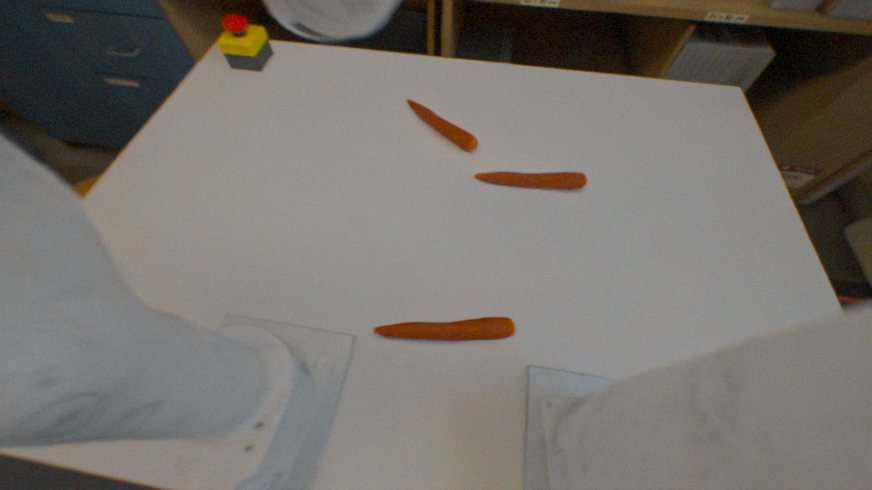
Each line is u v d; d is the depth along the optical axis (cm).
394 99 64.1
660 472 7.3
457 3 93.8
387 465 35.1
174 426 21.8
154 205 51.7
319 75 67.8
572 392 37.8
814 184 107.9
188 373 20.7
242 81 66.8
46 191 19.0
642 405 8.9
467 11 129.9
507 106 63.2
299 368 33.9
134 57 113.9
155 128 60.1
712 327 42.4
